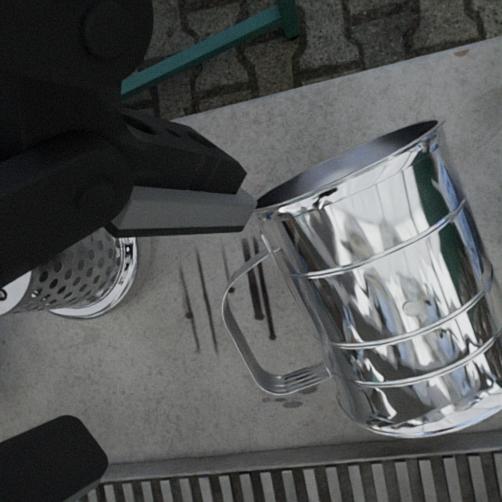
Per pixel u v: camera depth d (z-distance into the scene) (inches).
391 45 41.45
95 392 15.15
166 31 45.51
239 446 14.27
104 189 1.98
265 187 13.62
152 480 13.91
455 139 12.52
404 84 12.69
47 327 15.36
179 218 2.74
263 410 14.05
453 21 40.31
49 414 15.54
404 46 41.32
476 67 12.31
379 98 12.84
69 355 15.26
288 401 13.87
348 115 13.03
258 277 13.83
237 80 44.38
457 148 12.52
